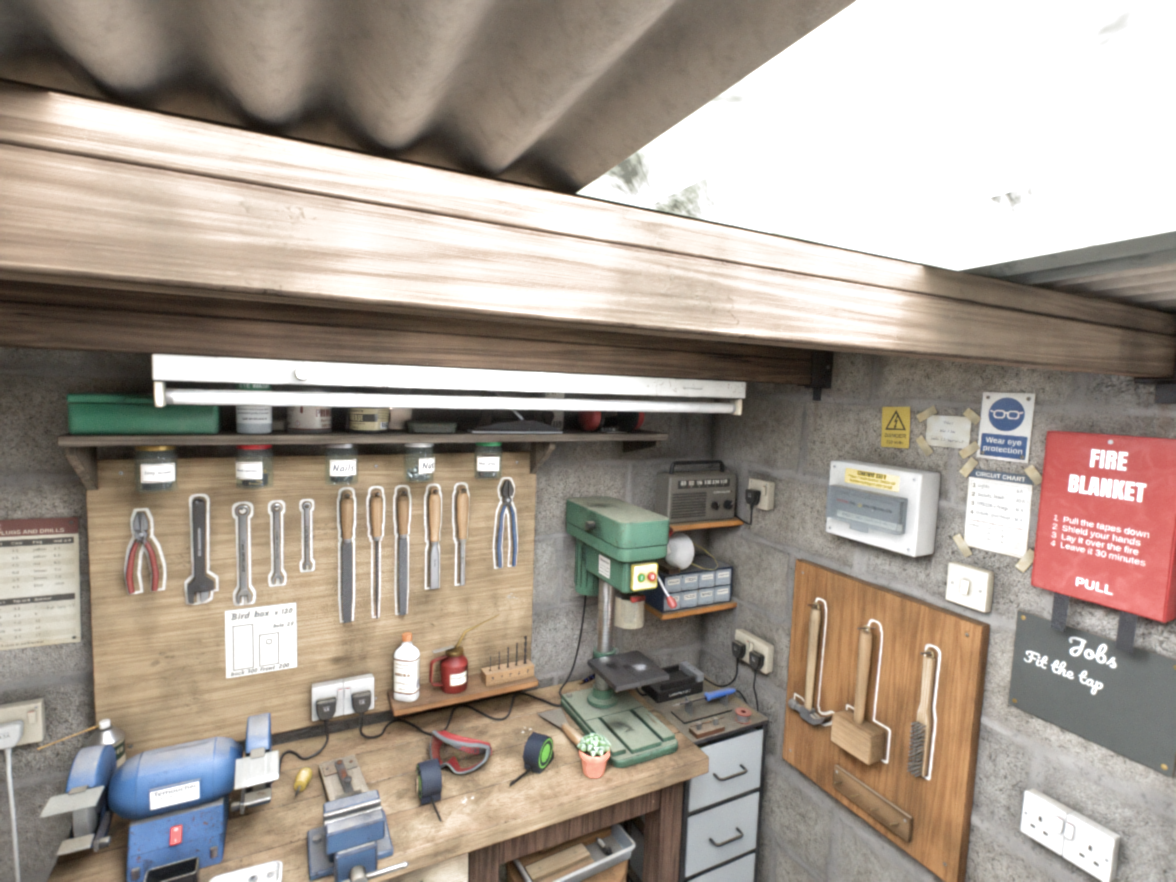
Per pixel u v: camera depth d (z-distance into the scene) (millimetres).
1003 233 594
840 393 1612
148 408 1175
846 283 607
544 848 1394
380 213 399
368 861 1087
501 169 444
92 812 1075
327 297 390
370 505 1532
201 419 1218
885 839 1504
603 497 1797
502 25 306
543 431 1566
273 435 1267
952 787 1319
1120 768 1079
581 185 466
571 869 1459
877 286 634
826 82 333
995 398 1258
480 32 306
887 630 1458
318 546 1484
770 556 1849
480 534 1675
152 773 1113
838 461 1531
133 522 1307
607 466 1909
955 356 702
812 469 1700
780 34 274
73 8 267
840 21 302
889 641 1453
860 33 302
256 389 1266
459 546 1650
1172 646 1015
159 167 346
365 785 1345
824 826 1674
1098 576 1062
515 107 358
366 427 1372
